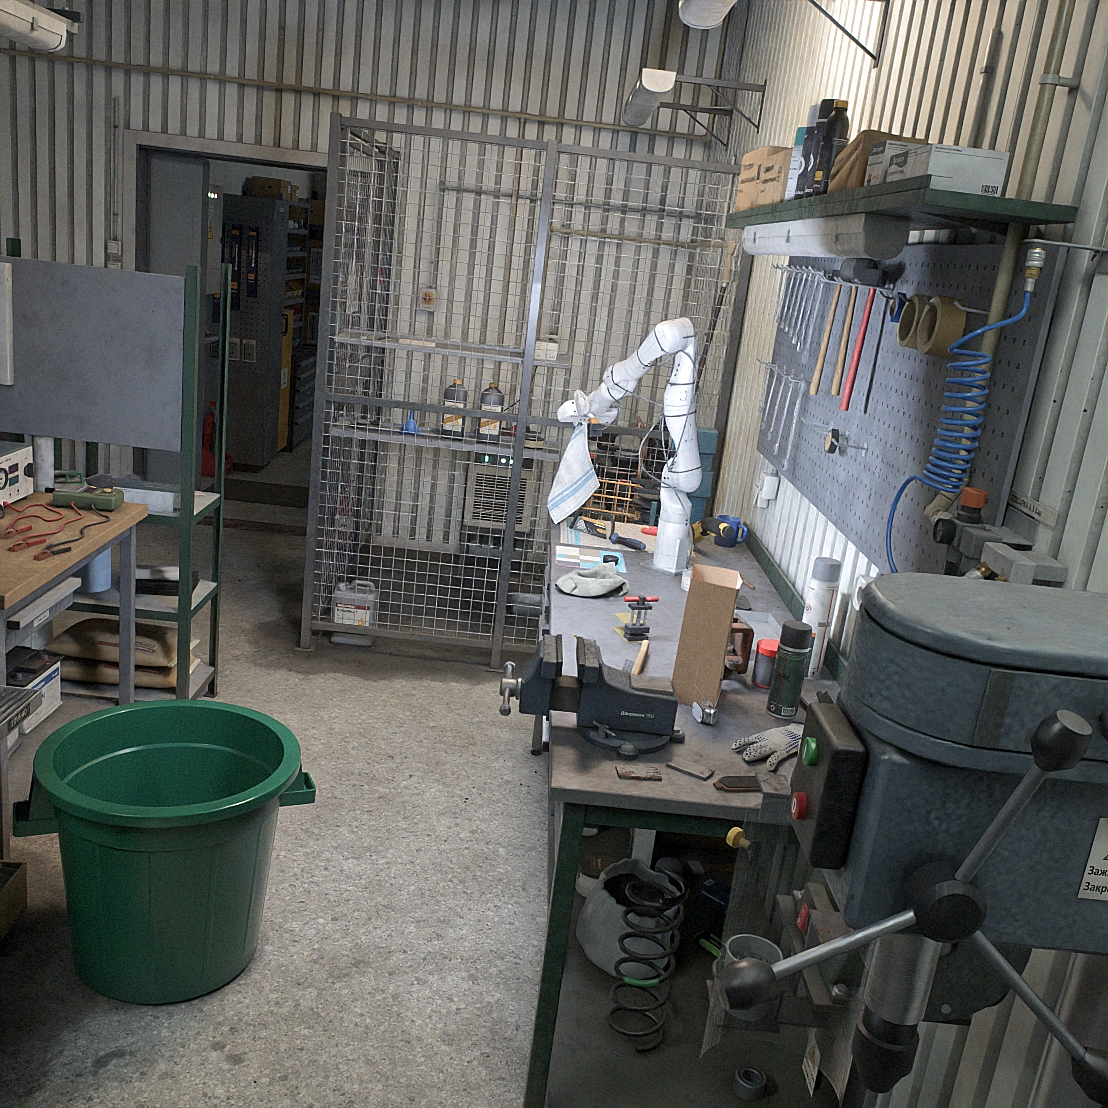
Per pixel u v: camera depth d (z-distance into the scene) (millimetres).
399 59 5658
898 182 1766
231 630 4818
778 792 1694
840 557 2695
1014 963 1345
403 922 2931
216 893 2469
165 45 5656
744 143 4801
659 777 1953
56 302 3403
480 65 5665
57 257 5936
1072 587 1562
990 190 1683
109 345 3439
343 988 2650
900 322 2184
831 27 3417
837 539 2736
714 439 4013
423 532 6363
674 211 5864
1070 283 1669
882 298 2500
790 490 3275
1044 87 1715
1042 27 1900
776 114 4177
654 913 2350
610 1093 2192
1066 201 1712
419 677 4556
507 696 2049
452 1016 2600
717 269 5068
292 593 5386
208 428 7483
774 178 2881
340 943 2814
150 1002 2505
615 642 2626
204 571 5553
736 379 4362
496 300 5995
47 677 3484
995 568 1611
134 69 5604
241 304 7428
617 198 5846
